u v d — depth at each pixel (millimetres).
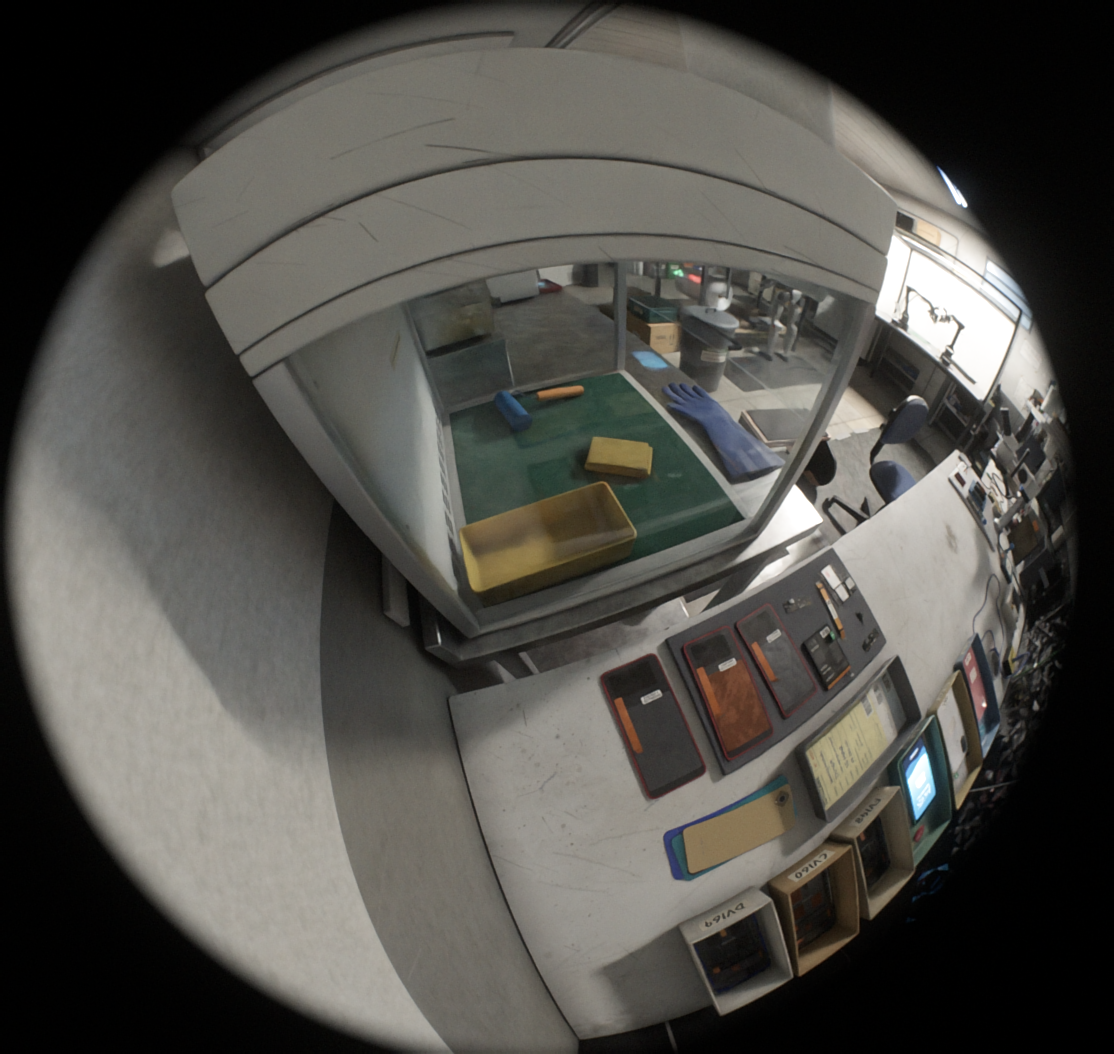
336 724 152
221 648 91
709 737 285
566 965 133
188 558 84
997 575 229
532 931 171
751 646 331
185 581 80
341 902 65
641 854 223
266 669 115
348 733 159
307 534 192
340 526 244
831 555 378
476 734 326
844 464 1540
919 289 1001
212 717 70
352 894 75
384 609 277
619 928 164
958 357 931
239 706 88
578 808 267
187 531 86
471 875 187
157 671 52
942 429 1687
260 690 105
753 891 150
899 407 714
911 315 1293
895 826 111
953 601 267
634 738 303
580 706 335
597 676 352
